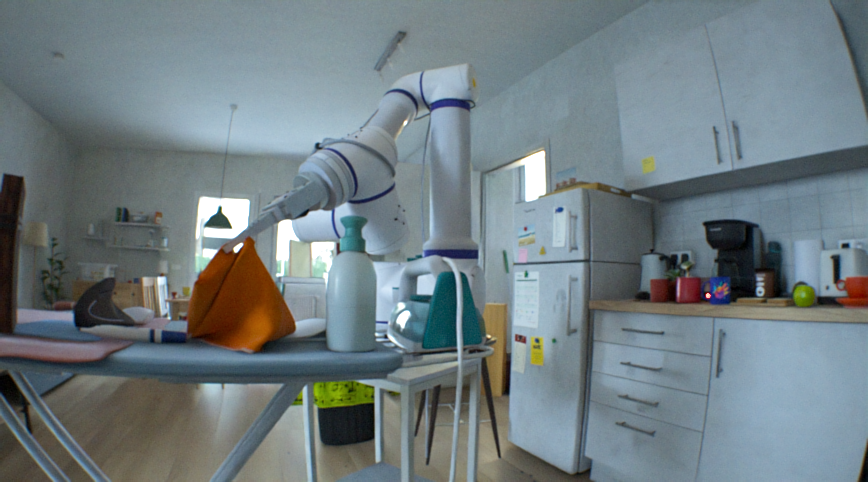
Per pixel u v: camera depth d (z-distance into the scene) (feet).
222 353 1.356
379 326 3.602
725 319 3.773
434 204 3.534
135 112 11.235
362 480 3.788
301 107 12.511
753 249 4.476
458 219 3.476
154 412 6.987
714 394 3.777
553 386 6.131
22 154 8.849
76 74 7.864
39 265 10.776
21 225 1.201
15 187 0.979
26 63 6.441
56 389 6.645
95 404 6.530
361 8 7.439
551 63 9.450
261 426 1.720
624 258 6.225
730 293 3.962
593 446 5.373
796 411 2.850
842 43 2.783
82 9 5.425
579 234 5.840
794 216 4.343
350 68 10.083
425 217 11.447
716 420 3.694
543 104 9.760
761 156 4.012
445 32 8.440
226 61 9.035
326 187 2.012
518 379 6.978
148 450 5.244
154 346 1.311
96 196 13.944
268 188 17.992
